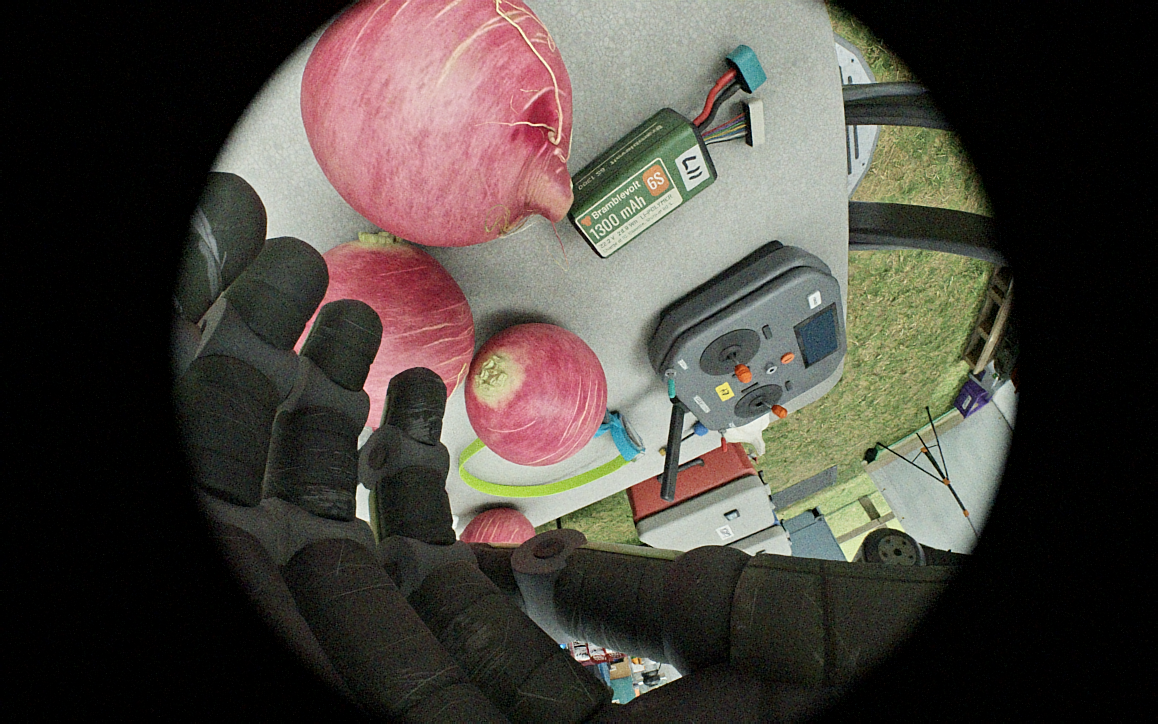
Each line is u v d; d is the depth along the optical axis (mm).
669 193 183
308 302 55
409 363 162
